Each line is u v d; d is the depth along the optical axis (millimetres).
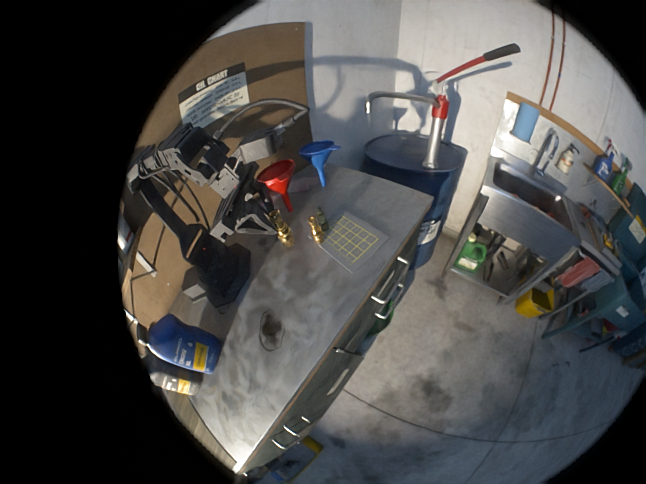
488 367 951
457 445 569
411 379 919
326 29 274
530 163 834
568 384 686
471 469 378
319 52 359
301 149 440
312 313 322
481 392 834
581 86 255
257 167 215
